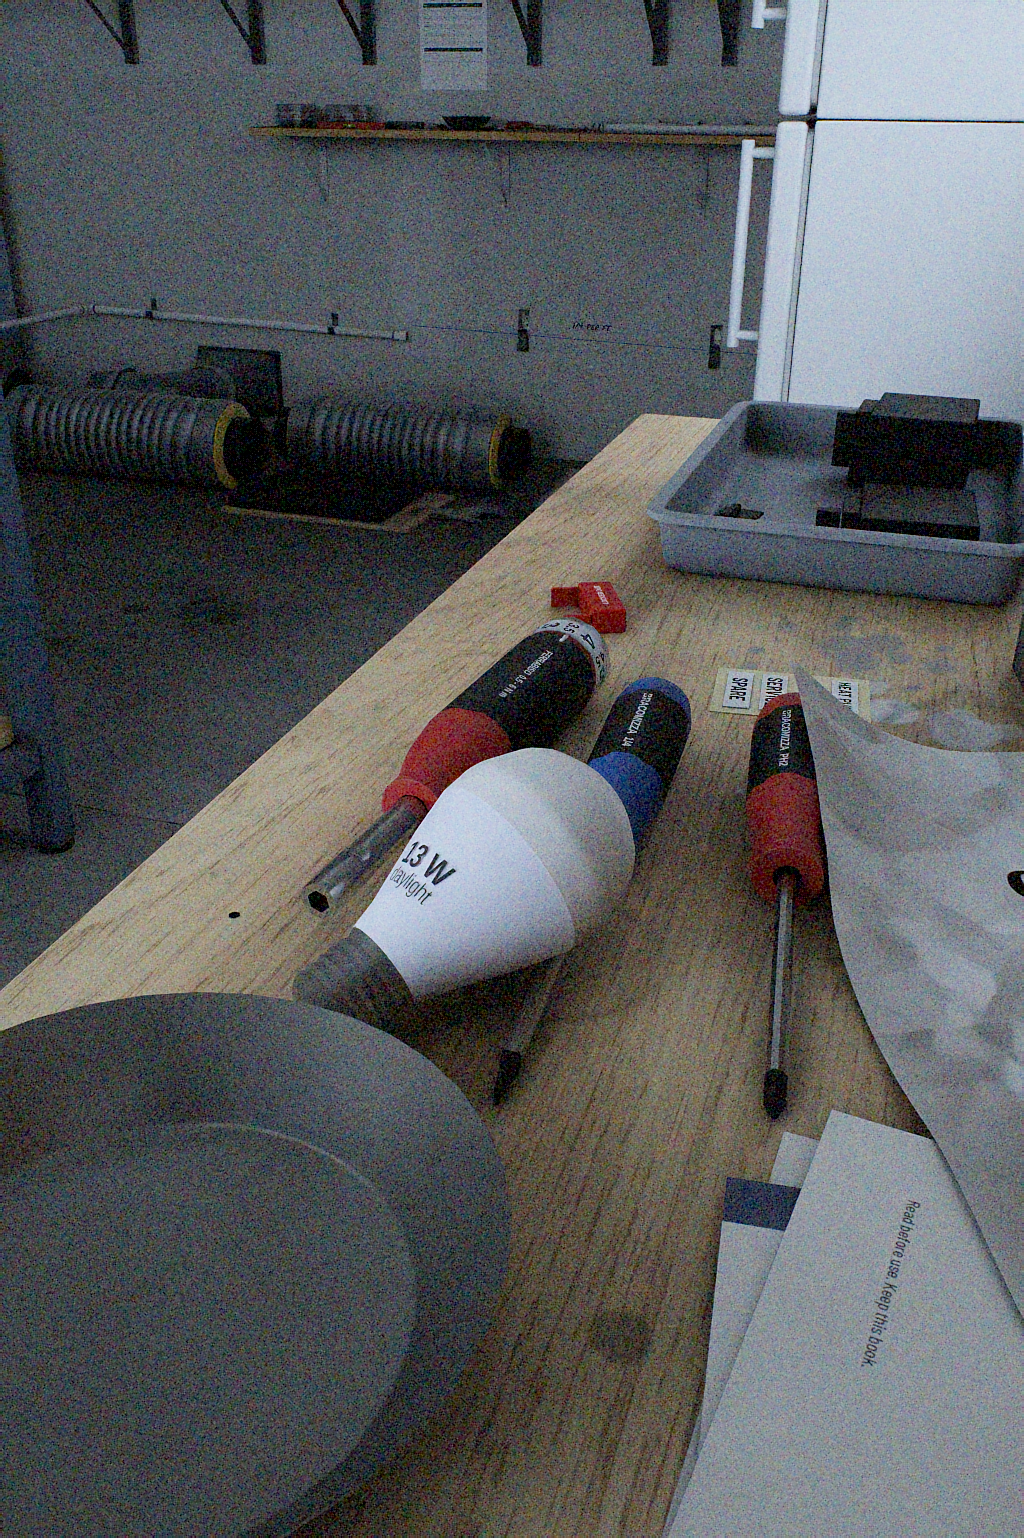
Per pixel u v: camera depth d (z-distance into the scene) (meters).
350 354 4.584
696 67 3.866
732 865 0.452
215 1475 0.242
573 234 4.178
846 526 0.732
